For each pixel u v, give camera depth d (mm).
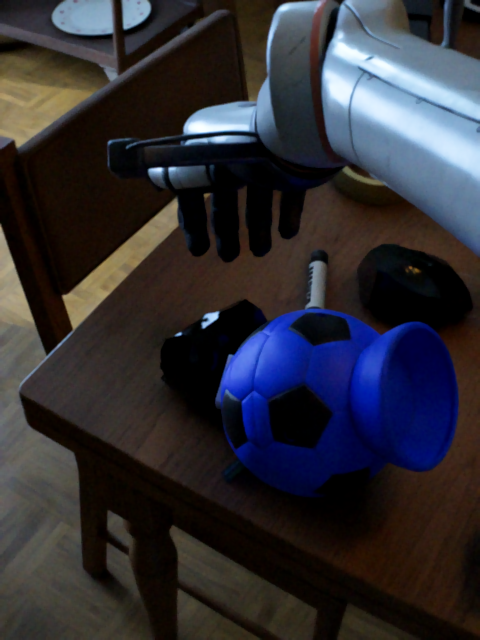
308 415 645
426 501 743
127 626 1436
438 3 1353
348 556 708
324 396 645
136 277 920
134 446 779
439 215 299
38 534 1551
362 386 630
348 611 1459
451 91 297
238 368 687
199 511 769
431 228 977
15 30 2488
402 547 714
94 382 827
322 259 913
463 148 269
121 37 2300
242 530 747
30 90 2508
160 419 799
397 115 319
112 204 994
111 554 1528
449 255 948
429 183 297
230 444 710
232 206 745
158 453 775
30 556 1520
